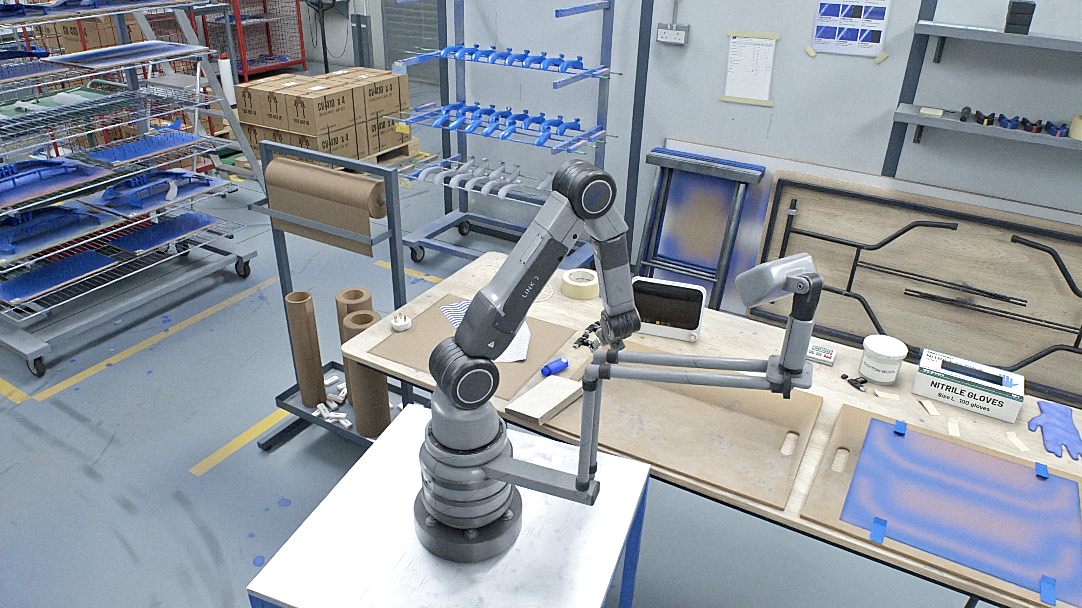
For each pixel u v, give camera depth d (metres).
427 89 8.127
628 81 3.636
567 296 2.236
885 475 1.525
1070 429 1.673
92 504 2.413
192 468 2.589
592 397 1.069
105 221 3.205
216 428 2.794
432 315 2.115
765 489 1.485
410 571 1.264
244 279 3.918
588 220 1.179
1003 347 3.092
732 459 1.567
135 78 3.600
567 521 1.378
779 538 2.353
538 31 3.774
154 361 3.194
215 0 8.312
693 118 3.544
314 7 6.114
